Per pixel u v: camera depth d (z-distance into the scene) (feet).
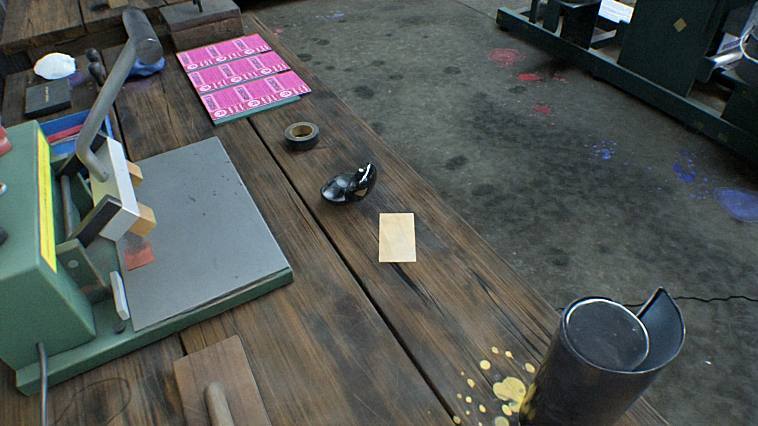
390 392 1.585
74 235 1.633
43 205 1.647
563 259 5.461
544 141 7.169
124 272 1.883
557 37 8.943
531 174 6.601
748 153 6.585
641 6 7.287
